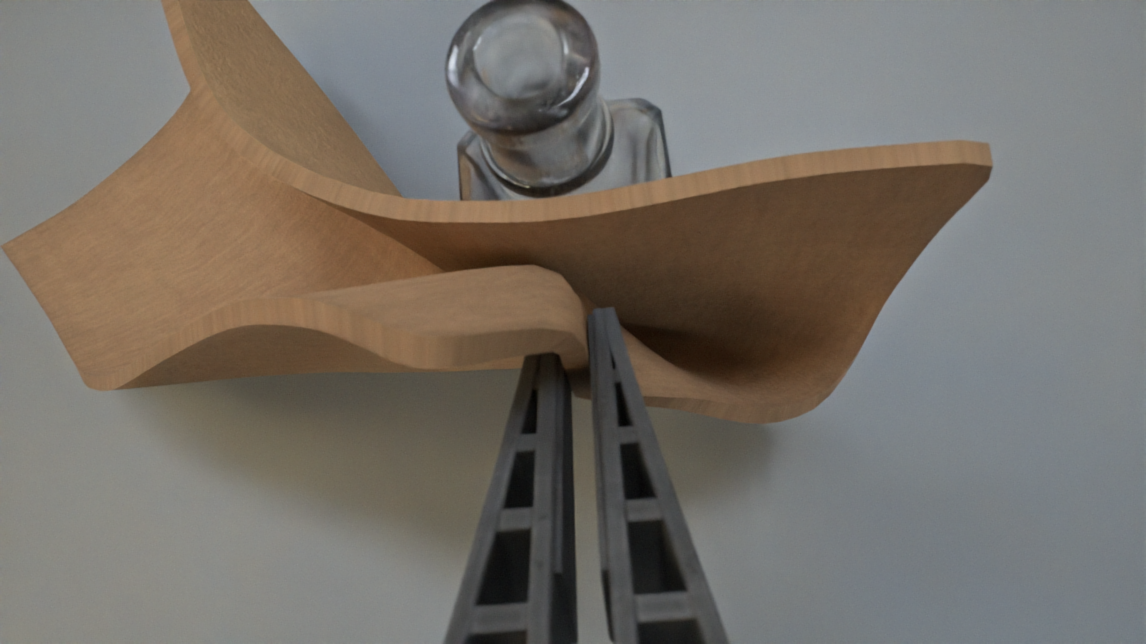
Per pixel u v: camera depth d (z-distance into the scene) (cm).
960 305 19.9
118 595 21.4
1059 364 19.2
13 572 22.1
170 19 12.4
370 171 16.8
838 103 21.8
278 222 23.1
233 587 21.0
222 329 10.0
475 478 20.7
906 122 21.4
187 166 24.1
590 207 9.7
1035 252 20.0
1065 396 19.0
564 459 8.3
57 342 23.7
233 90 12.5
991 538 18.5
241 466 21.8
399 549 20.6
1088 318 19.4
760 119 22.0
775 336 15.8
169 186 24.0
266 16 25.6
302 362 15.1
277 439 21.9
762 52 22.5
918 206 10.5
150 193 24.0
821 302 14.3
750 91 22.3
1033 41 21.4
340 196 10.5
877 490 19.1
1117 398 18.8
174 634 20.9
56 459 22.7
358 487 21.2
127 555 21.7
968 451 19.0
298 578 20.8
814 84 22.0
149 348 19.5
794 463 19.6
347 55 24.7
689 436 20.1
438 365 6.7
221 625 20.8
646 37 23.2
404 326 6.8
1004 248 20.1
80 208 23.8
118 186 24.1
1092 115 20.6
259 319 9.0
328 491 21.3
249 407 22.2
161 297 21.6
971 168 9.2
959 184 9.7
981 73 21.4
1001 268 20.0
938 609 18.3
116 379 15.0
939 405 19.4
